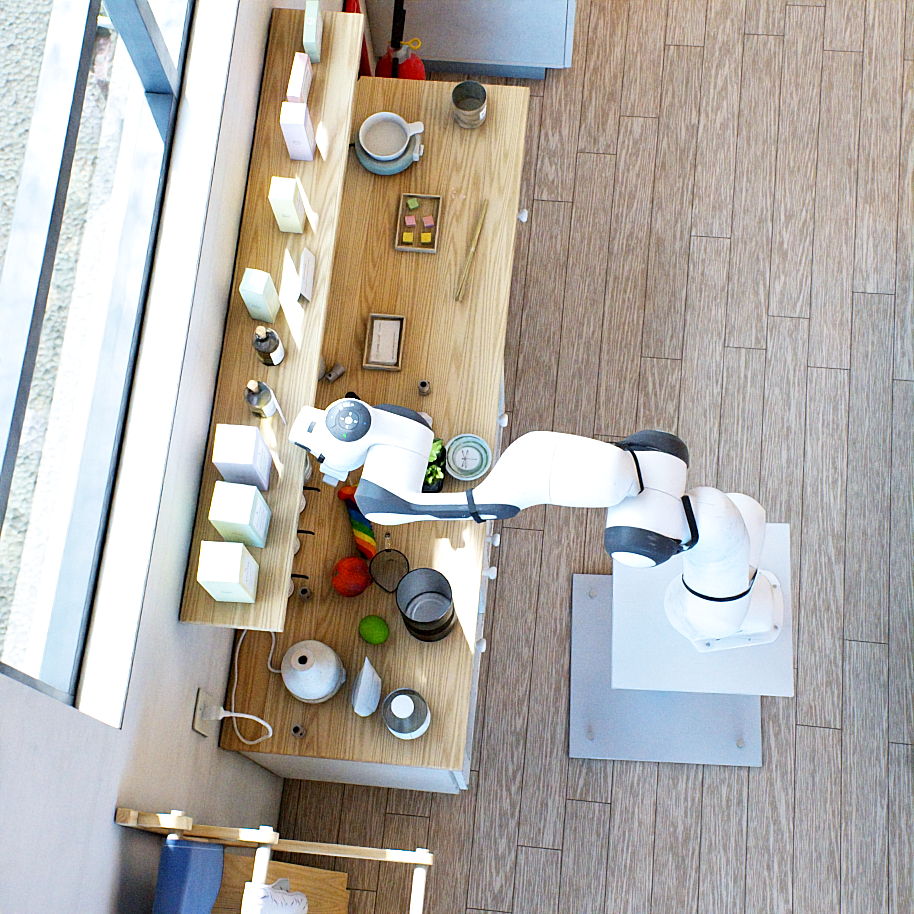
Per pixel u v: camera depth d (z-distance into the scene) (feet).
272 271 8.346
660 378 12.485
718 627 8.132
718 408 12.385
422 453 7.537
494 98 10.283
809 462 12.216
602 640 11.807
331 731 9.042
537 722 11.677
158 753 7.649
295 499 7.944
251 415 8.096
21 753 5.623
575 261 12.833
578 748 11.566
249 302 8.032
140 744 7.285
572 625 11.852
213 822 9.147
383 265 9.948
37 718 5.761
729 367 12.488
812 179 12.965
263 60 8.744
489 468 9.497
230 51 7.948
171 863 7.009
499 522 12.171
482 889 11.327
